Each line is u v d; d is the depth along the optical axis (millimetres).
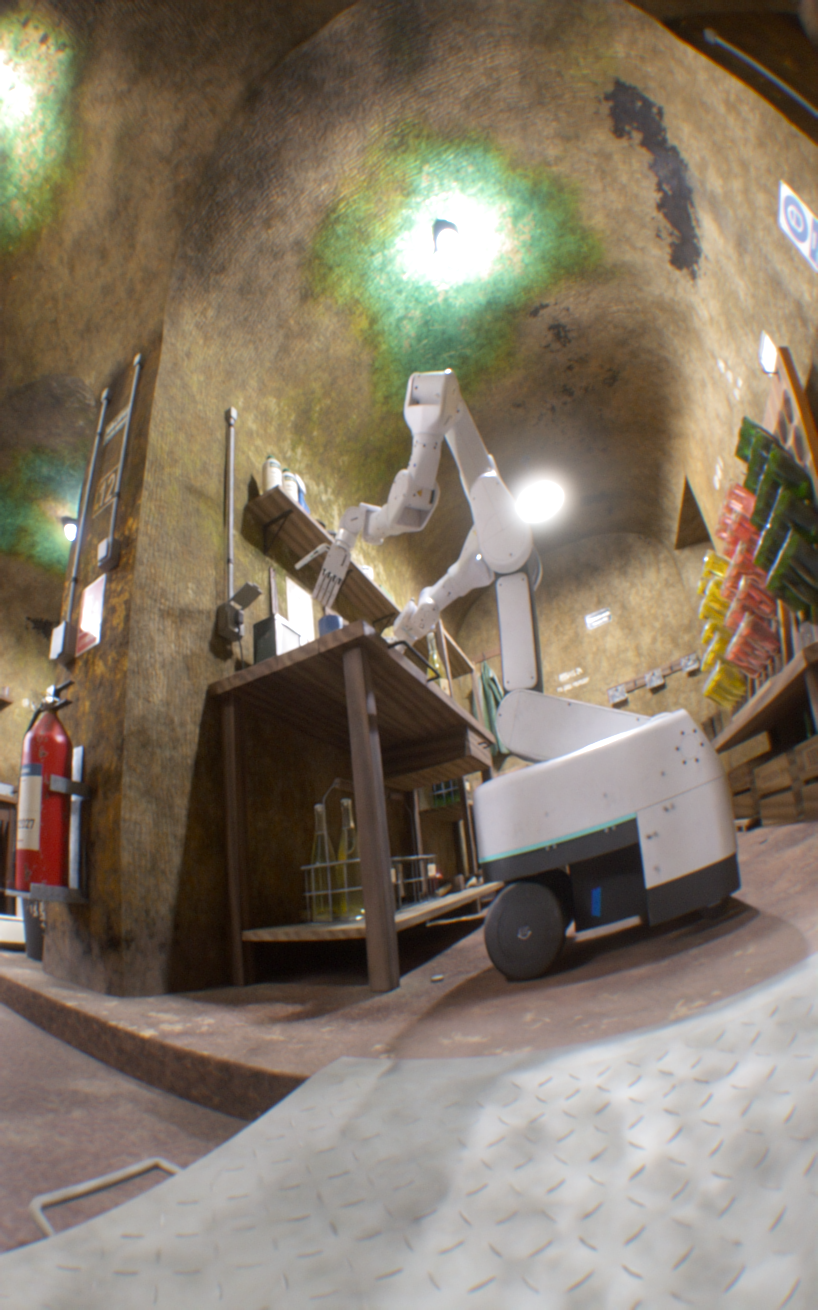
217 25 1328
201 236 1835
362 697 1292
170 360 1890
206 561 1786
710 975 429
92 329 2104
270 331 2250
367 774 1220
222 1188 310
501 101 1445
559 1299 115
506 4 1053
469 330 2526
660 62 869
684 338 1932
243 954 1282
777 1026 216
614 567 4016
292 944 1611
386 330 2470
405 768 2225
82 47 1340
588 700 3885
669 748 759
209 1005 1009
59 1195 259
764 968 340
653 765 771
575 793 858
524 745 1097
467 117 1552
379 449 3019
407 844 2660
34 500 3350
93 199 1831
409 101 1539
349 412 2754
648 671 3590
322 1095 477
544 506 3339
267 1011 945
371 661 1456
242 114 1534
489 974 967
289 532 2252
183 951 1221
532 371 2764
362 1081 497
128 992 1044
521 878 943
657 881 700
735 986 351
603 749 847
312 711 1780
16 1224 236
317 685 1576
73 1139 444
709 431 2073
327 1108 446
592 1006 544
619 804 795
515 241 2041
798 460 980
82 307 2099
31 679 4463
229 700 1577
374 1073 515
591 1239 150
